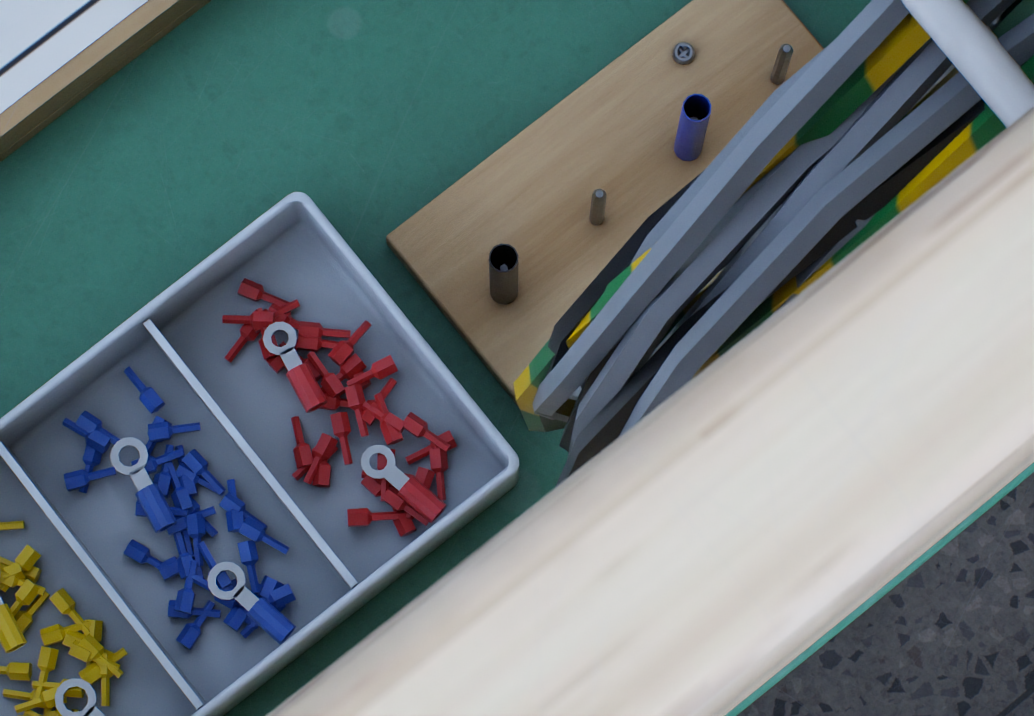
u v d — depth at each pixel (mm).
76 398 754
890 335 129
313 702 127
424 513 737
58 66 754
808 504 128
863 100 254
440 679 127
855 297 130
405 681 127
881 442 128
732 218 261
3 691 739
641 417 275
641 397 275
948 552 1553
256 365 756
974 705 1539
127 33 756
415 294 762
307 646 739
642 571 127
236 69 772
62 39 755
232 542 748
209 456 752
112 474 747
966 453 128
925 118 251
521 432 756
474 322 753
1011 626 1546
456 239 757
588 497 128
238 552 748
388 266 763
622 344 275
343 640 746
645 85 764
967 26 245
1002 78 244
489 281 755
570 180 759
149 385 755
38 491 730
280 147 769
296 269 760
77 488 747
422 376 755
